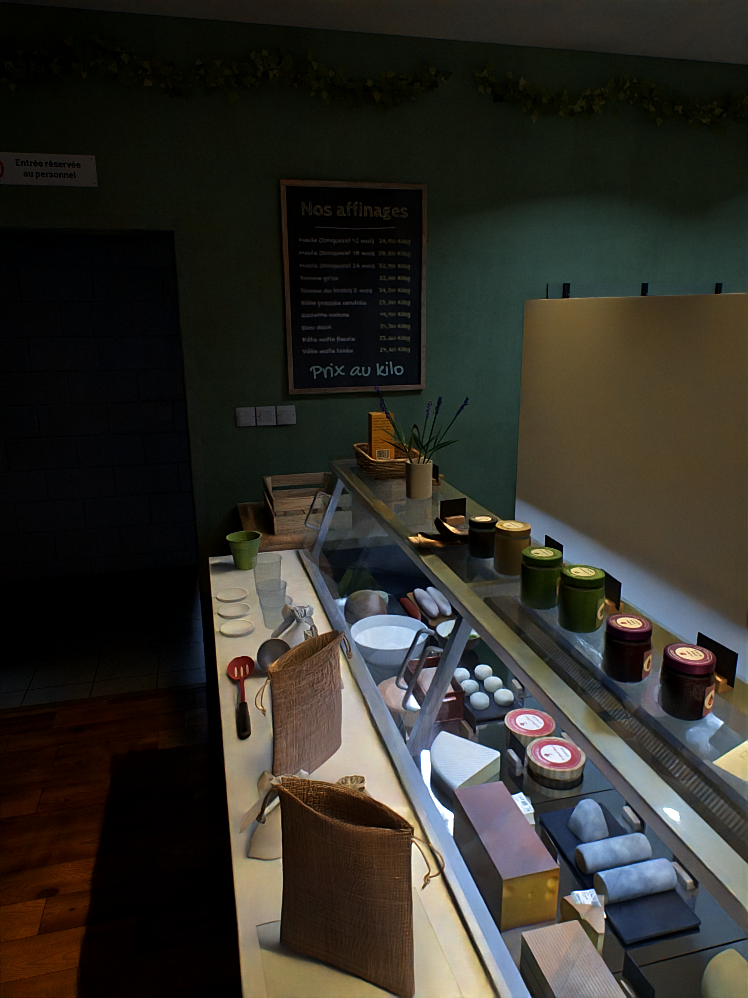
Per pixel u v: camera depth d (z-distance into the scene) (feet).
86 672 11.577
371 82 9.091
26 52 8.121
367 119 9.405
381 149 9.544
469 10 8.486
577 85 9.969
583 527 6.593
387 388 10.336
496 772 5.383
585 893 4.077
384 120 9.460
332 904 2.968
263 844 3.678
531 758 5.357
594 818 4.621
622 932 3.953
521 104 9.846
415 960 3.106
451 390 10.658
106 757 9.367
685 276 11.133
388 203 9.714
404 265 9.982
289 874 3.081
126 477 14.750
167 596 14.621
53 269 13.445
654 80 10.221
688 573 5.171
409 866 2.794
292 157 9.298
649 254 10.888
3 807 8.441
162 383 14.452
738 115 10.520
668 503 5.340
